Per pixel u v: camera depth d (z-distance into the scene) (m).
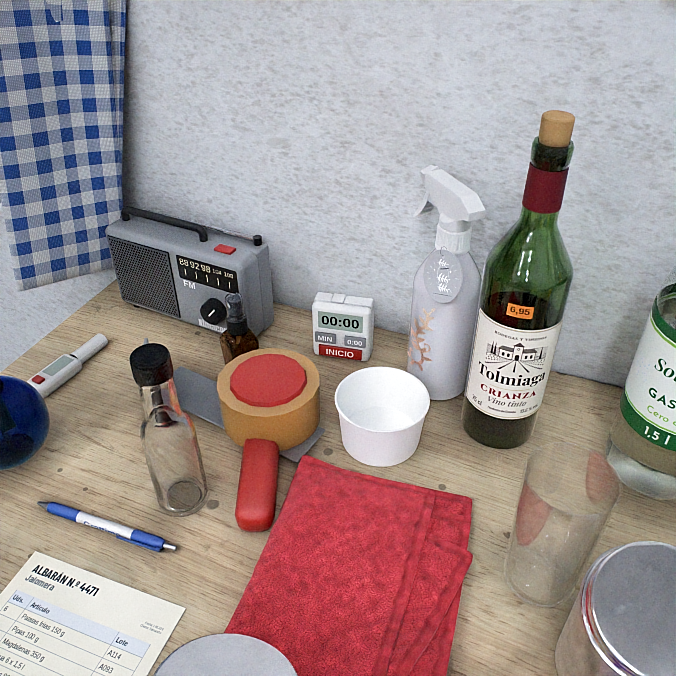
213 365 0.741
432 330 0.636
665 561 0.403
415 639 0.469
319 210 0.737
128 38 0.704
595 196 0.604
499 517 0.575
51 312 1.060
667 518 0.572
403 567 0.519
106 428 0.663
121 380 0.721
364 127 0.657
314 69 0.641
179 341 0.776
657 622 0.383
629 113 0.551
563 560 0.540
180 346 0.768
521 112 0.587
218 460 0.629
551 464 0.623
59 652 0.478
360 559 0.525
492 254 0.544
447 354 0.650
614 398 0.695
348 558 0.526
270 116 0.691
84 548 0.551
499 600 0.513
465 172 0.642
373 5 0.583
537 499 0.591
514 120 0.594
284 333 0.787
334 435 0.655
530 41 0.550
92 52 0.681
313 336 0.739
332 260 0.770
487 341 0.572
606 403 0.689
